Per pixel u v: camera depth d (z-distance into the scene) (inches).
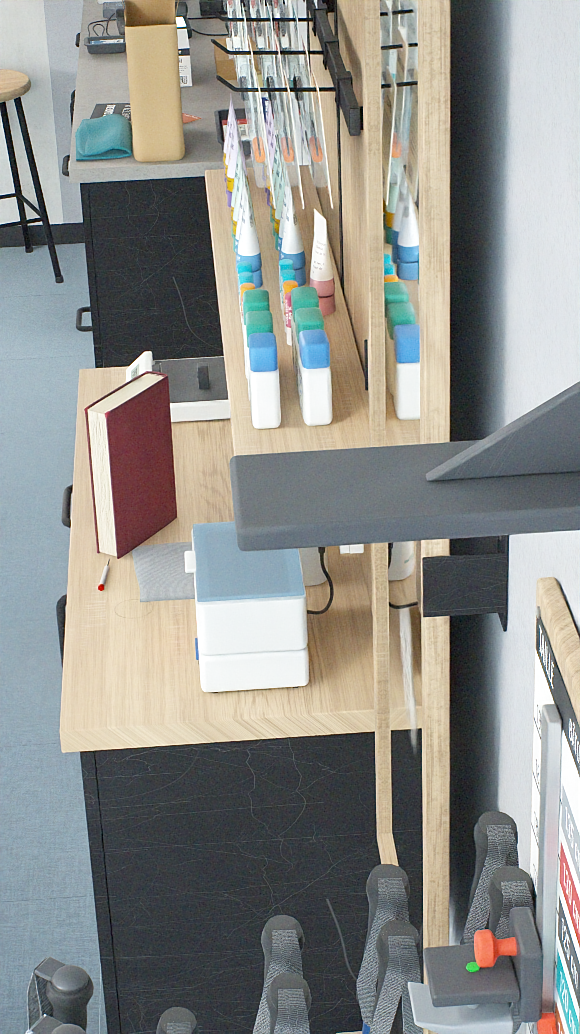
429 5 61.61
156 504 113.94
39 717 164.98
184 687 100.21
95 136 182.16
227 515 116.31
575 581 58.15
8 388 223.86
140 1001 105.20
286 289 103.73
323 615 105.94
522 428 41.54
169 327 184.10
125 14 178.05
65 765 158.78
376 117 80.55
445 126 63.37
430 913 77.39
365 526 40.55
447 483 41.89
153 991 104.96
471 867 86.19
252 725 97.77
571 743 56.27
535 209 60.82
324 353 93.03
